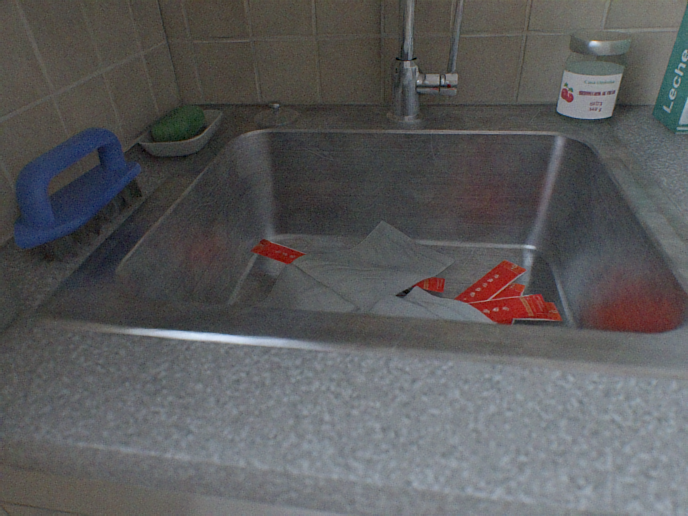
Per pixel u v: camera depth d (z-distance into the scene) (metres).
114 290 0.398
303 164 0.707
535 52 0.686
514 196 0.679
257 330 0.347
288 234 0.771
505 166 0.660
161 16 0.746
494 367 0.313
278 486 0.273
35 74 0.509
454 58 0.636
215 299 0.609
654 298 0.407
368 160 0.687
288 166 0.712
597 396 0.291
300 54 0.740
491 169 0.665
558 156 0.635
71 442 0.284
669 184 0.501
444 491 0.249
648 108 0.686
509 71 0.706
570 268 0.613
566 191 0.640
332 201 0.730
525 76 0.706
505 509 0.249
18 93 0.489
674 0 0.625
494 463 0.259
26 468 0.311
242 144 0.680
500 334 0.334
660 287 0.399
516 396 0.294
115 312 0.375
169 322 0.359
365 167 0.693
